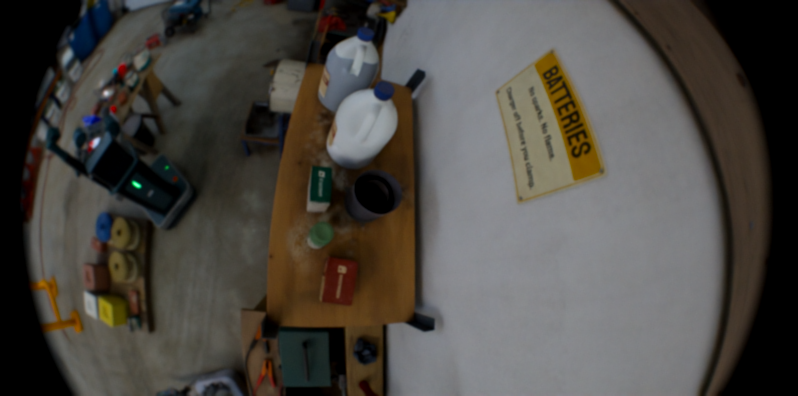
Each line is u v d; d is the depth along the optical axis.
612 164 0.253
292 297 0.547
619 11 0.170
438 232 0.693
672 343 0.106
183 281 1.316
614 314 0.215
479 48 0.566
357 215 0.651
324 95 0.662
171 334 1.119
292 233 0.588
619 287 0.220
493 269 0.475
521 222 0.423
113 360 0.582
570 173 0.326
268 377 0.792
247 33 1.996
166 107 1.453
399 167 0.777
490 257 0.489
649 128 0.186
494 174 0.506
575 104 0.310
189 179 1.513
